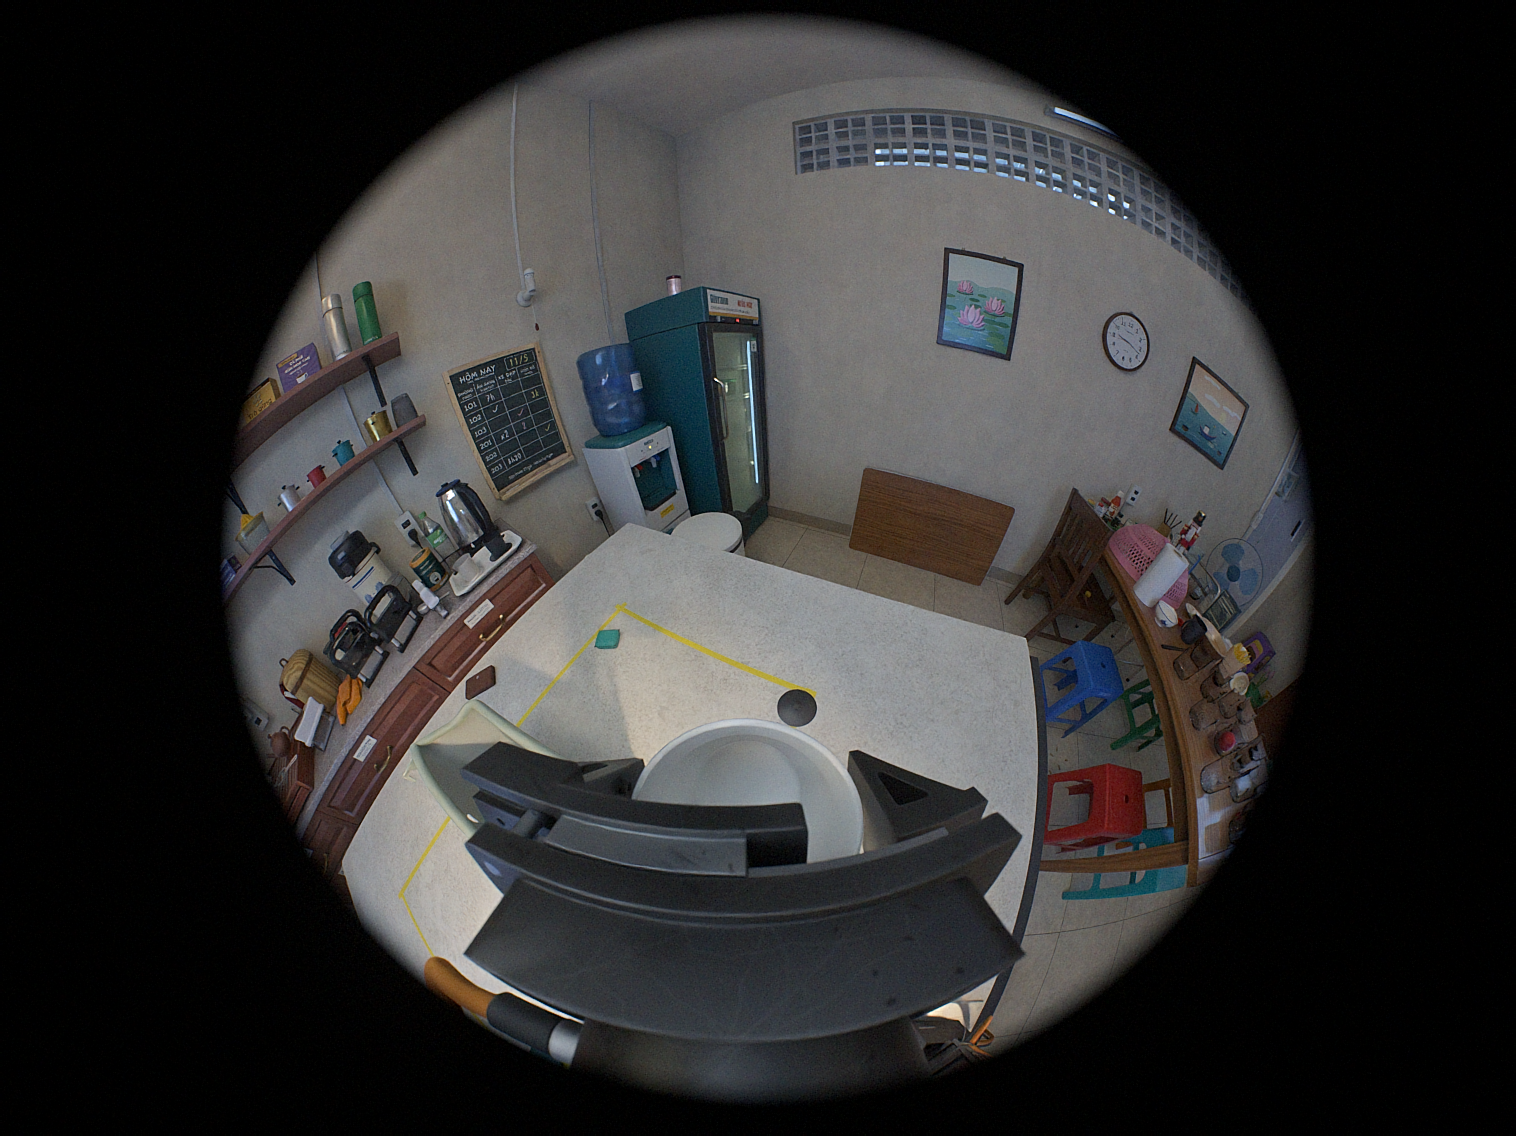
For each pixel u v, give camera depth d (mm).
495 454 774
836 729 418
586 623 601
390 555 450
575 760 359
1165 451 501
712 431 1286
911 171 411
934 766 344
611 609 636
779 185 662
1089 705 811
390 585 341
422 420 387
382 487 376
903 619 583
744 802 119
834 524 2011
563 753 365
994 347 847
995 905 134
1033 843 189
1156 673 333
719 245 1011
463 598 515
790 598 649
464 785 177
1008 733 352
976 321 814
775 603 640
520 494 944
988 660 476
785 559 1850
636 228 769
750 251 999
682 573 727
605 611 631
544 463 1001
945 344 961
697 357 1046
